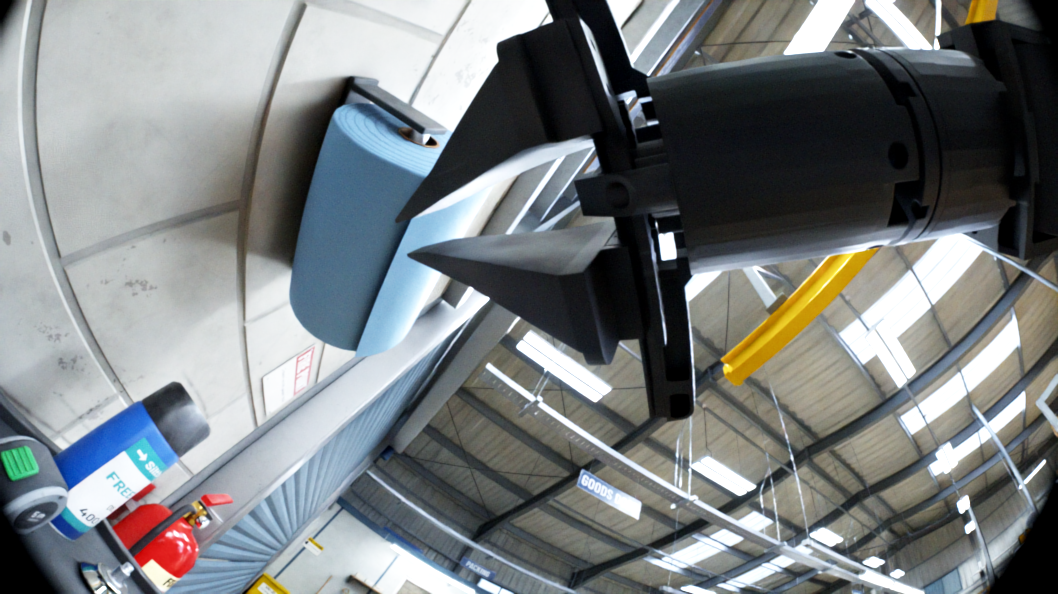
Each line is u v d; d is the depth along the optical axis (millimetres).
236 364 427
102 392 173
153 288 219
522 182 1122
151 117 139
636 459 6047
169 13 99
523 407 2475
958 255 2369
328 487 2147
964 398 2620
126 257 174
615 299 94
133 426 130
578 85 67
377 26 276
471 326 3127
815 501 5036
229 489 494
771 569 5549
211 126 198
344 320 338
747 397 5168
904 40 1340
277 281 423
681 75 66
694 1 1665
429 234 294
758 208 58
